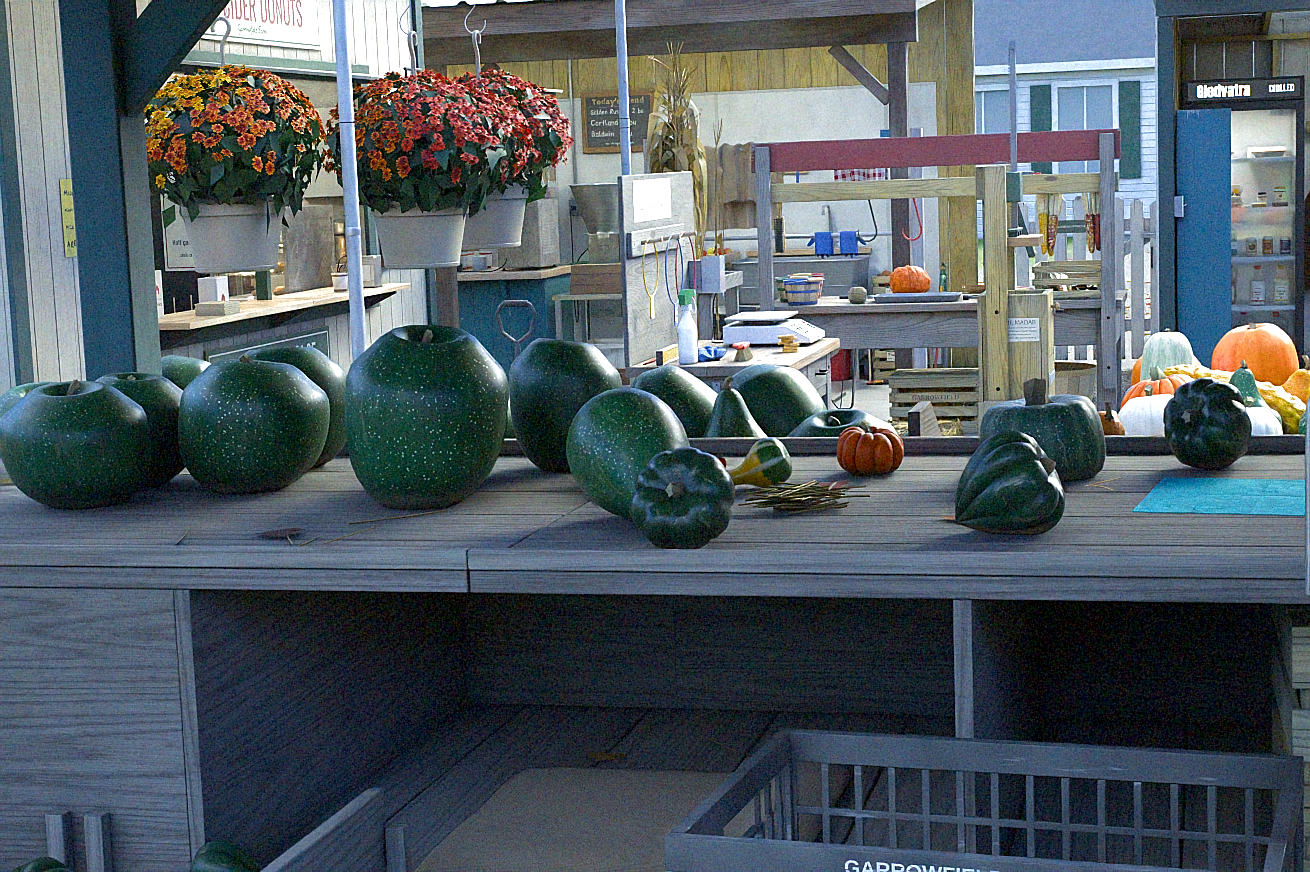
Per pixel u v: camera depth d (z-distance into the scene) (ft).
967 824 6.981
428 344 8.958
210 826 8.117
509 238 23.555
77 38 11.018
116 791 8.138
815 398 11.348
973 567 7.238
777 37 39.988
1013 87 30.899
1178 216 40.883
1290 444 9.779
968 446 10.133
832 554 7.350
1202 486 8.897
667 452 7.930
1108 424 10.041
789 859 5.970
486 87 23.047
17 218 24.929
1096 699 10.141
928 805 7.010
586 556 7.564
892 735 7.043
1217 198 40.927
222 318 28.531
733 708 10.579
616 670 10.699
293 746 8.845
